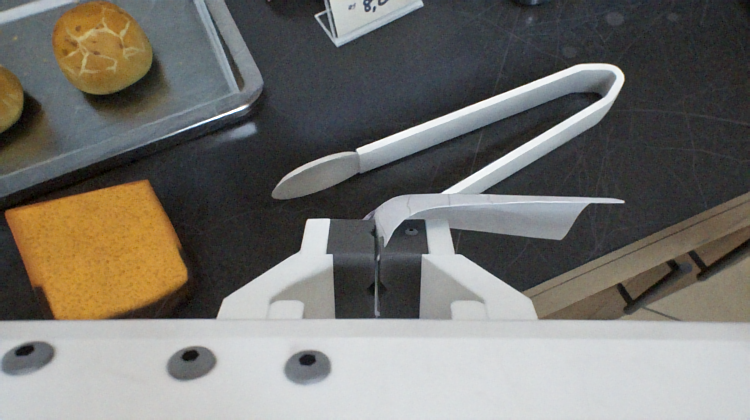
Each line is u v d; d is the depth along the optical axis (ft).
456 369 0.272
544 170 1.319
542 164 1.324
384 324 0.302
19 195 1.286
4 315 1.220
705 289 4.309
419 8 1.501
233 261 1.253
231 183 1.324
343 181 1.319
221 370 0.272
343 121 1.379
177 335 0.293
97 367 0.274
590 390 0.262
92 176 1.338
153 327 0.300
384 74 1.427
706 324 0.304
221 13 1.441
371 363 0.275
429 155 1.340
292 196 1.282
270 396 0.259
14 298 1.233
